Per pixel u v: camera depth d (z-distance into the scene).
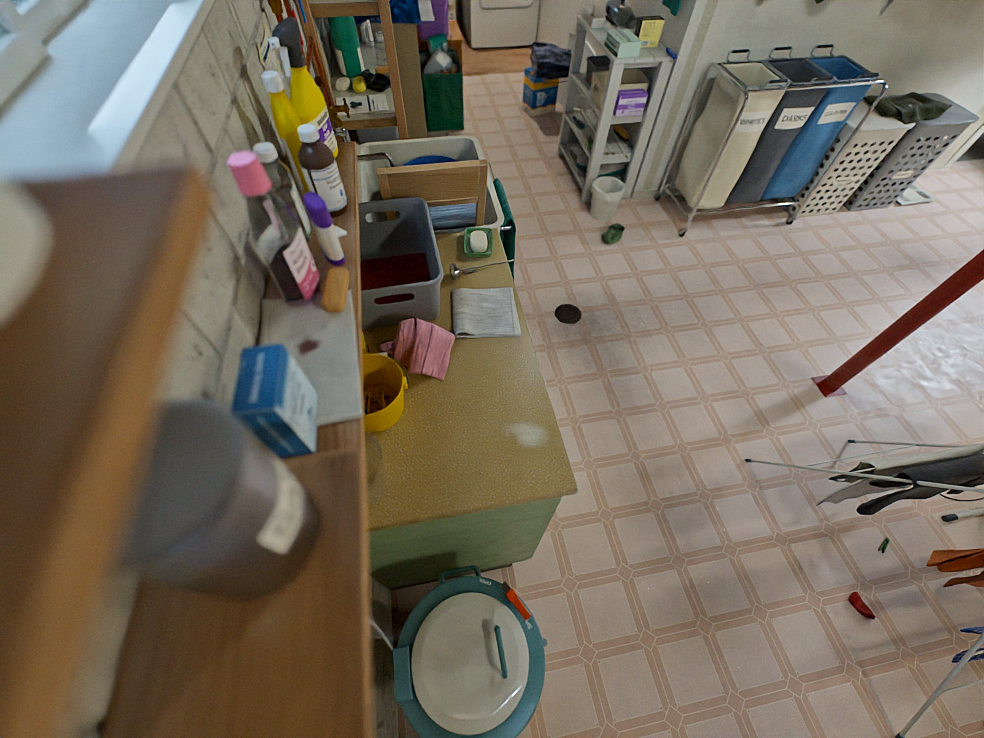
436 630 0.980
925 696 1.430
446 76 3.143
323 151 0.800
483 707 0.903
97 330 0.136
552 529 1.712
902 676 1.460
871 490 1.620
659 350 2.233
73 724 0.310
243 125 0.796
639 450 1.912
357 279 0.799
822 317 2.386
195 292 0.551
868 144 2.473
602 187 2.806
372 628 1.215
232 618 0.368
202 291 0.568
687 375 2.147
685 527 1.726
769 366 2.188
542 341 2.253
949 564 1.161
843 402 2.075
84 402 0.122
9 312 0.140
